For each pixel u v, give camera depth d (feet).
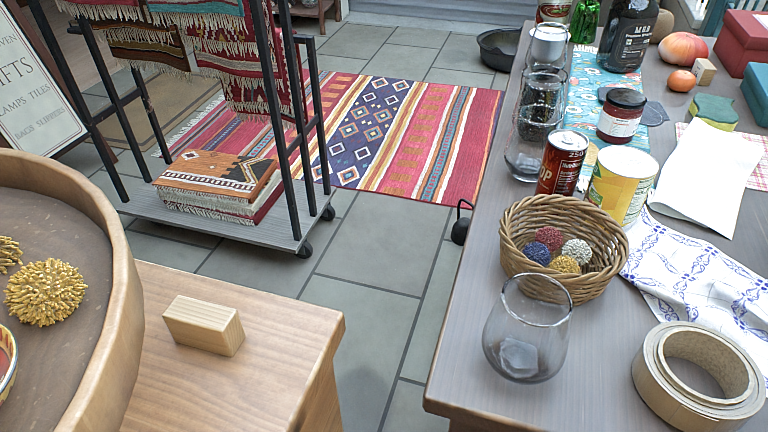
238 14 3.856
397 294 5.275
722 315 1.753
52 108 6.395
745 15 3.543
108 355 0.735
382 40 10.955
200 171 5.671
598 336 1.790
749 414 1.412
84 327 0.897
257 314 1.442
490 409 1.580
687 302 1.771
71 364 0.837
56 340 0.875
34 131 6.185
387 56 10.255
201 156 5.916
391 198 6.559
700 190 2.406
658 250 2.115
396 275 5.487
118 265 0.873
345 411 4.263
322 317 1.431
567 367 1.694
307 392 1.261
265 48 3.887
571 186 2.176
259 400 1.233
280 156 4.576
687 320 1.766
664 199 2.298
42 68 6.269
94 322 0.905
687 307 1.758
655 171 2.024
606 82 3.388
